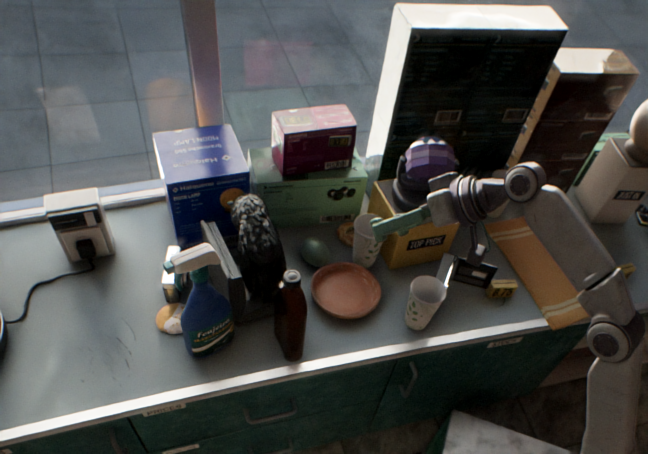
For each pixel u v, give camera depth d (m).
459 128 1.116
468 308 1.175
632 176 1.229
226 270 0.919
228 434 1.228
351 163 1.103
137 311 1.043
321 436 1.431
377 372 1.180
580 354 1.727
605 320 0.649
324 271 1.129
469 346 1.203
